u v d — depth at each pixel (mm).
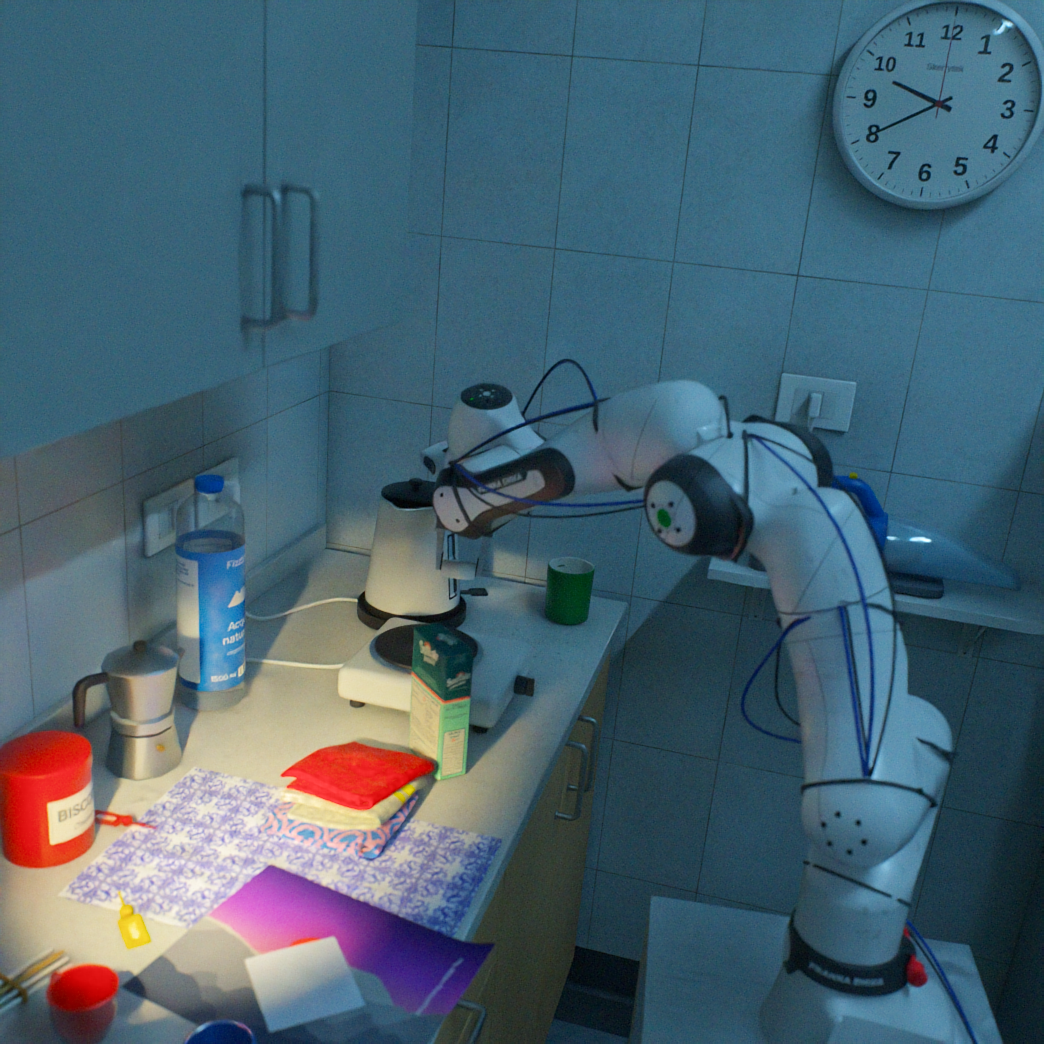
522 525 2036
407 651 1572
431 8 1796
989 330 1735
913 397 1794
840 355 1802
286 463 1929
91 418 883
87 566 1418
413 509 1730
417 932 1126
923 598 1723
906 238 1724
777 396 1848
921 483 1833
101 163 843
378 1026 1007
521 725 1545
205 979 1043
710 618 1999
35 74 760
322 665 1650
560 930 1996
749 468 1105
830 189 1730
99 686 1461
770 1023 1222
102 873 1172
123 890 1149
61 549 1361
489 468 1355
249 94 1033
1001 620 1679
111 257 874
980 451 1794
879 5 1636
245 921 1120
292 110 1118
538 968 1809
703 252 1807
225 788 1338
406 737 1489
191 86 940
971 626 1882
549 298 1894
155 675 1303
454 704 1363
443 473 1412
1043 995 1826
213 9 953
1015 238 1686
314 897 1163
